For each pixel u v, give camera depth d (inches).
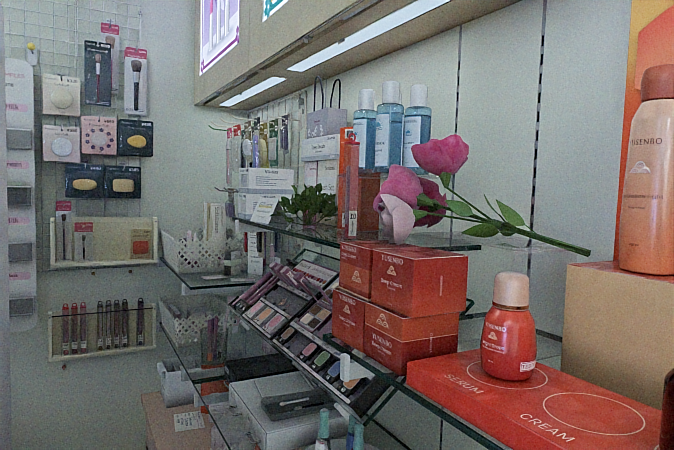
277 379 42.03
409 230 22.30
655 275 16.70
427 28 31.23
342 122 41.59
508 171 26.99
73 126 58.52
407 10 28.25
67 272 59.43
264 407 37.06
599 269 17.71
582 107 23.00
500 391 15.19
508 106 26.96
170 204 64.64
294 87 51.30
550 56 24.54
